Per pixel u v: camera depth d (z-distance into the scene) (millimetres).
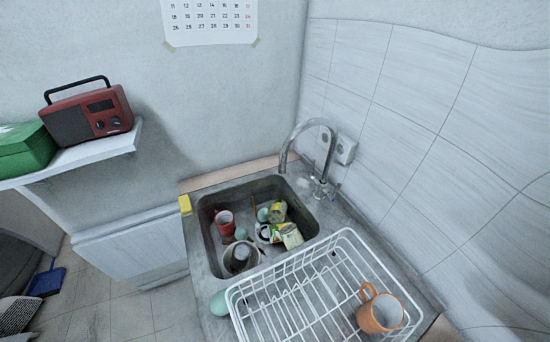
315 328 402
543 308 221
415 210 447
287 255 544
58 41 317
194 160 751
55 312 890
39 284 993
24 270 1000
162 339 922
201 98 616
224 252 646
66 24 308
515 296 243
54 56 328
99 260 714
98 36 362
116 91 394
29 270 1027
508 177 234
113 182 627
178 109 600
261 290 470
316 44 602
